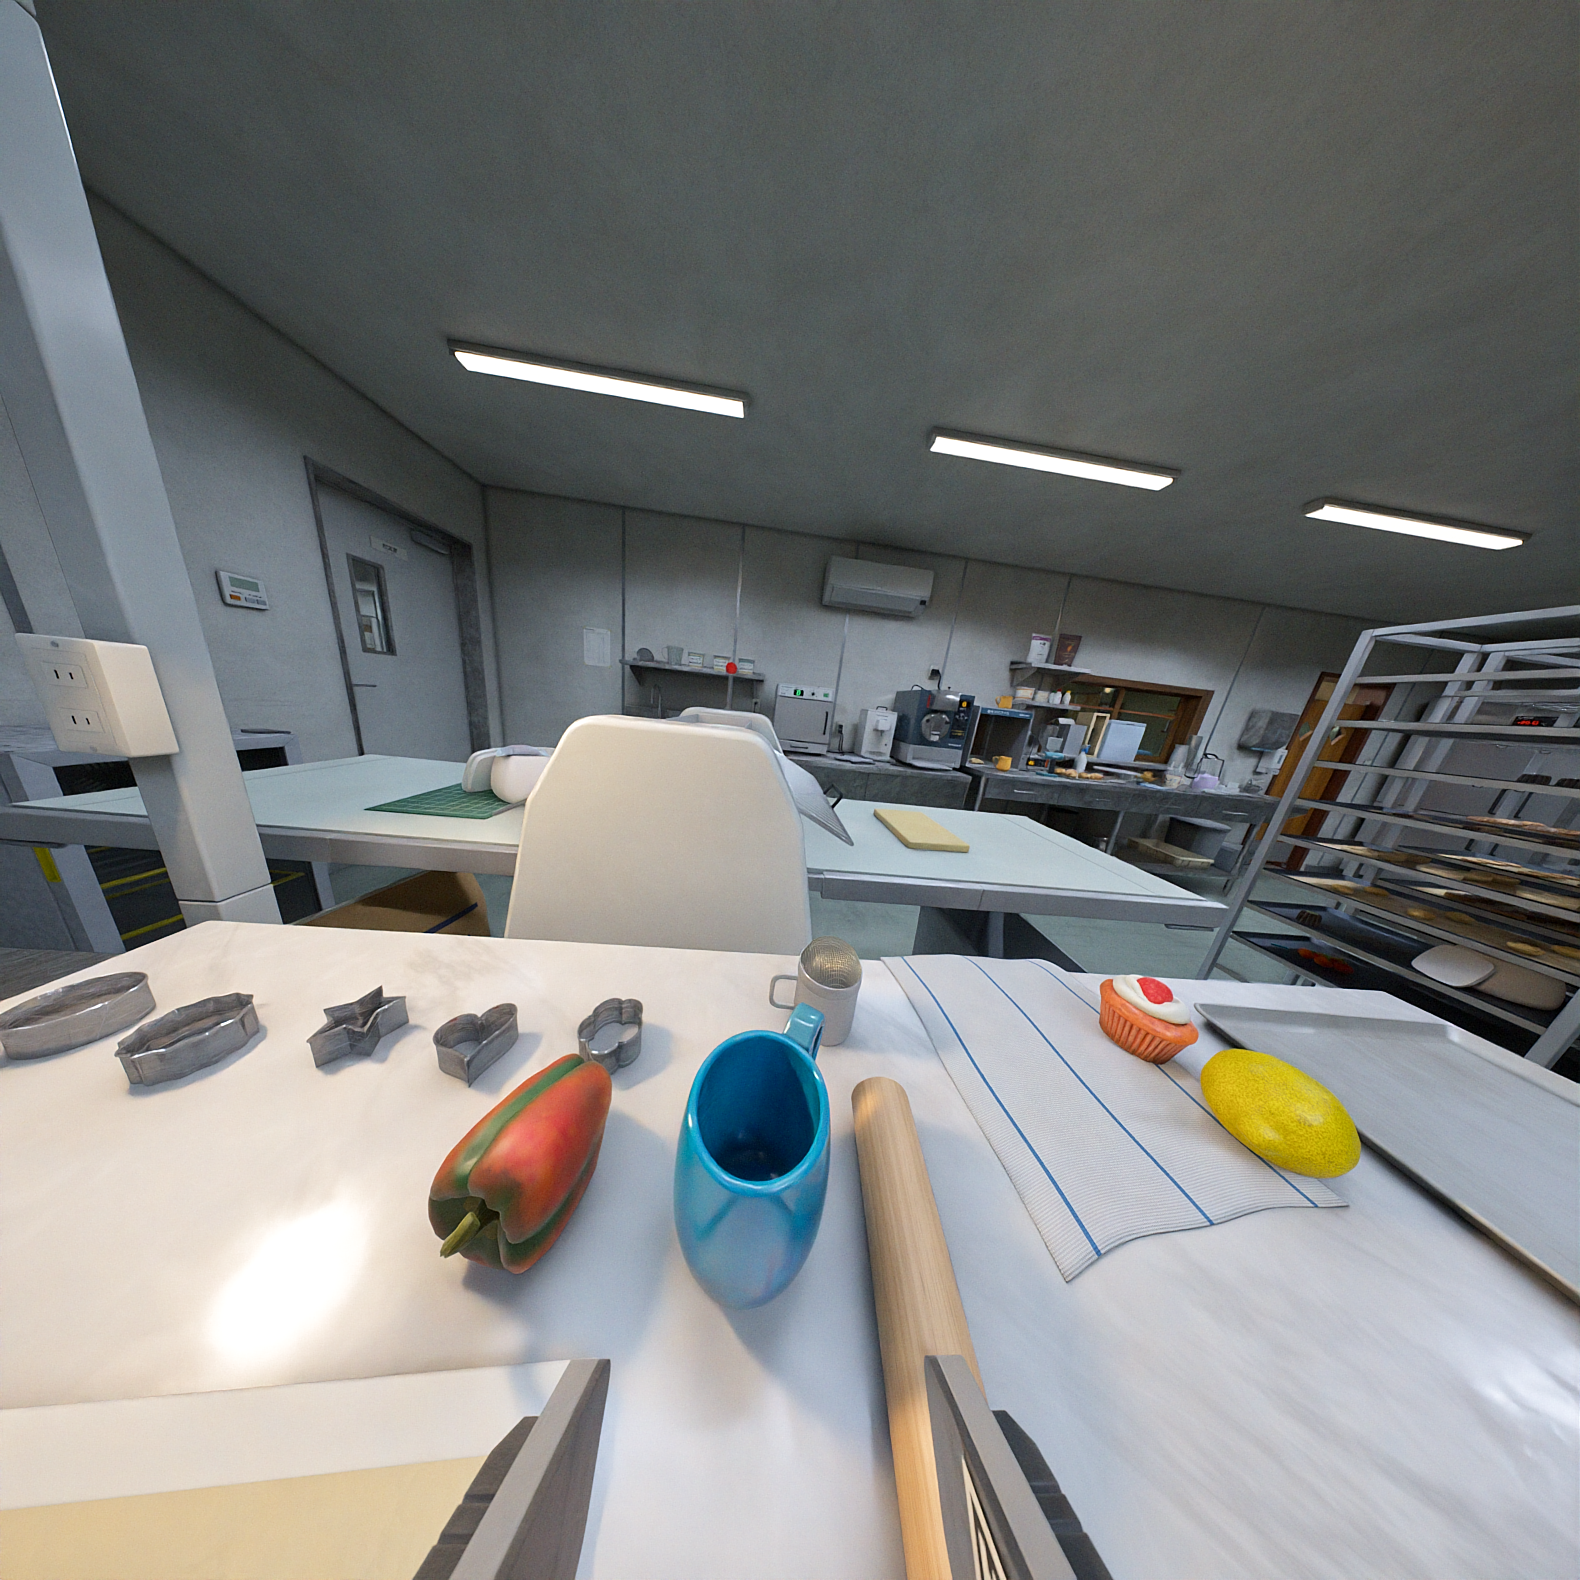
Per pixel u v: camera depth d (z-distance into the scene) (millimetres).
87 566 341
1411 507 1690
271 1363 155
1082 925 2125
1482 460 1401
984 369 1267
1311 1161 247
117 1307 164
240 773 440
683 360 1365
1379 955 1155
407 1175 216
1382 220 819
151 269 1149
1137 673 3021
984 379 1304
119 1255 177
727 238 986
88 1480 125
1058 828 3004
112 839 533
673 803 481
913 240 946
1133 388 1274
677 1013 345
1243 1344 189
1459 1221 253
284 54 764
